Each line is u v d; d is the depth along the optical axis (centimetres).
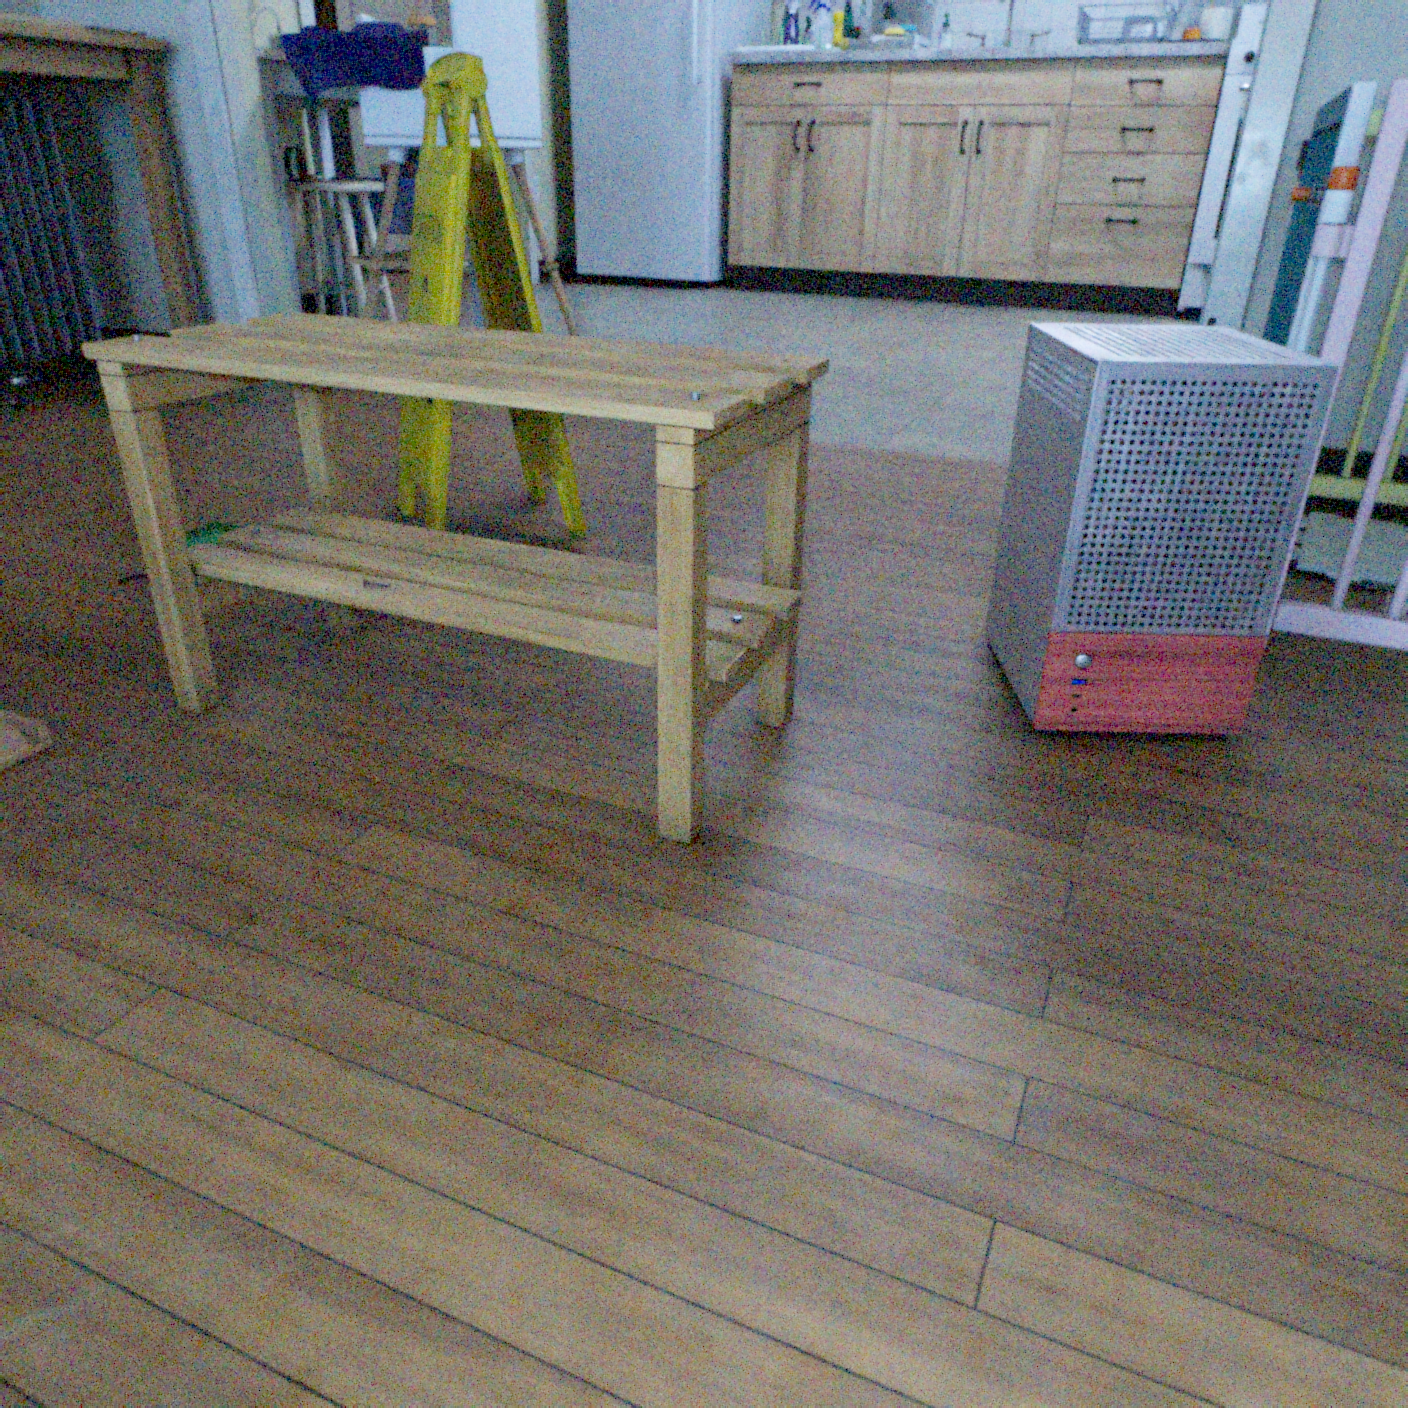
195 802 95.8
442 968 76.7
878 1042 70.9
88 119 258.4
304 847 89.8
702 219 461.2
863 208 442.7
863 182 438.6
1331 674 123.6
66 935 79.3
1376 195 106.4
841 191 443.5
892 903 84.2
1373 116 156.4
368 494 183.2
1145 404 94.0
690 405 75.6
